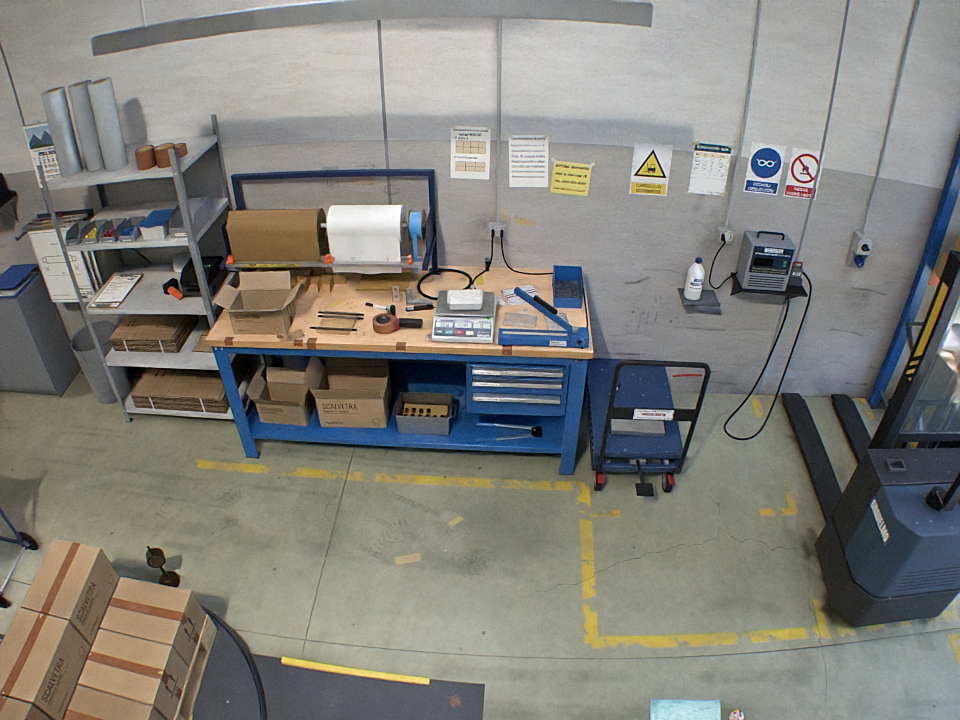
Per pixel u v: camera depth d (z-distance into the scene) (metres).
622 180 3.463
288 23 2.040
